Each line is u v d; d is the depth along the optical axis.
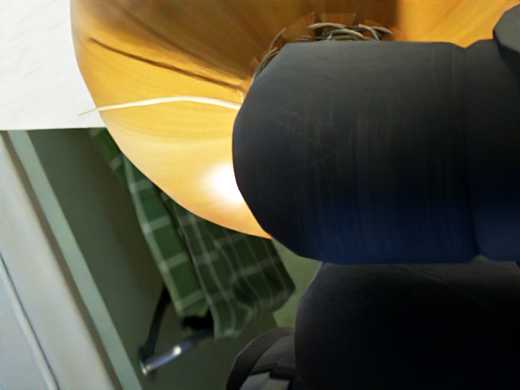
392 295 0.109
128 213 1.816
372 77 0.097
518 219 0.094
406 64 0.097
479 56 0.095
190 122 0.215
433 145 0.094
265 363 0.127
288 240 0.101
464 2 0.206
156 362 1.617
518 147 0.092
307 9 0.203
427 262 0.100
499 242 0.096
